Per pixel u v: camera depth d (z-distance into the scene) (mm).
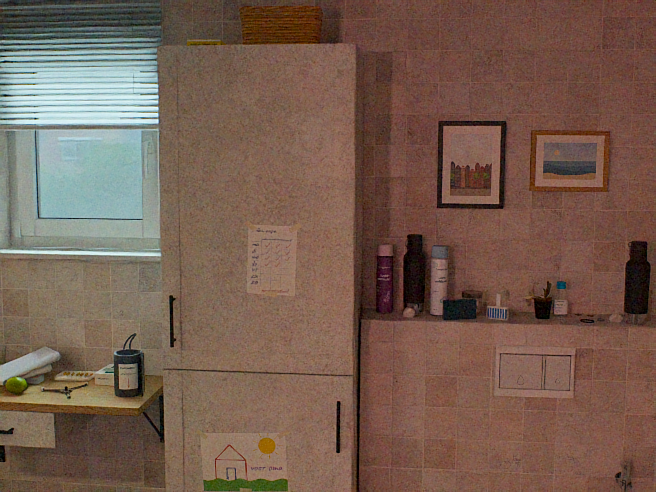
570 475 2478
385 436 2532
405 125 2611
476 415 2489
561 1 2511
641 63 2504
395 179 2634
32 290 2827
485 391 2478
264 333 2372
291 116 2290
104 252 2799
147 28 2615
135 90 2651
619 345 2414
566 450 2469
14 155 2913
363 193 2652
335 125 2276
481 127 2566
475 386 2479
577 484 2477
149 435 2837
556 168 2553
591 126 2543
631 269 2419
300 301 2349
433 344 2480
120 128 2655
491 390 2476
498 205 2585
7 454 2911
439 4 2556
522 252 2613
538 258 2610
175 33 2664
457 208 2623
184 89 2317
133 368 2547
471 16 2549
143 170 2787
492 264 2629
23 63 2688
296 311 2354
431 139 2607
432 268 2548
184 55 2303
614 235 2573
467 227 2626
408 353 2492
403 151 2621
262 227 2336
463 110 2584
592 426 2452
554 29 2523
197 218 2356
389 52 2590
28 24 2659
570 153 2543
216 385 2405
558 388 2434
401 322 2484
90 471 2880
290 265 2339
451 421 2501
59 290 2815
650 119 2520
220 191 2339
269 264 2346
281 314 2360
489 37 2549
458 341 2471
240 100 2302
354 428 2419
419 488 2538
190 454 2443
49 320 2832
